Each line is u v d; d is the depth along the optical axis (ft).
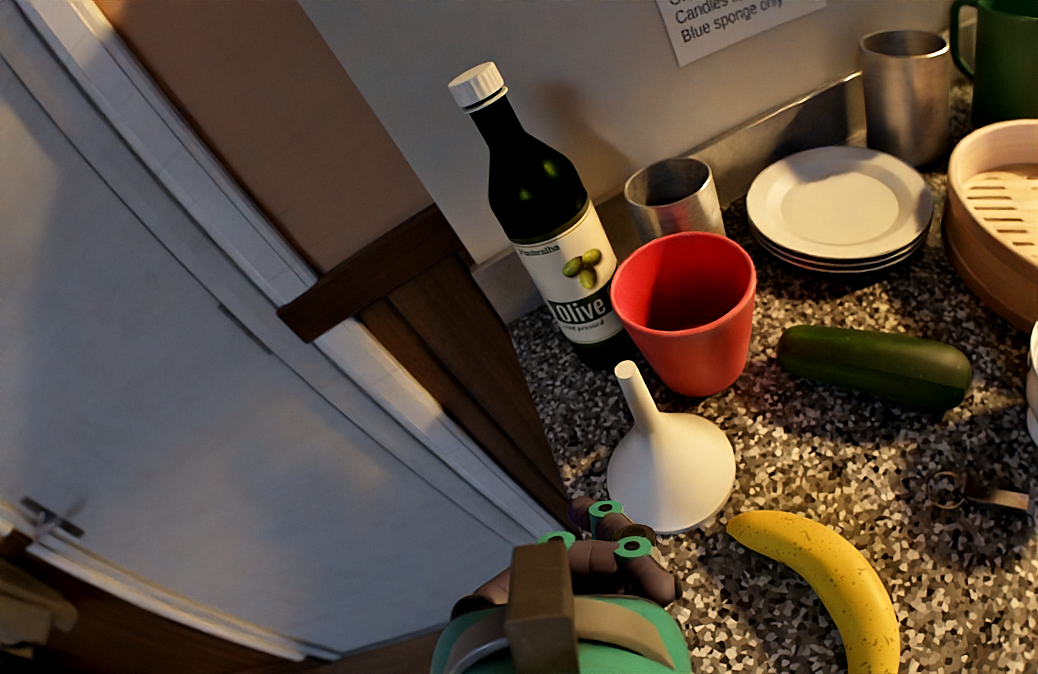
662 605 0.414
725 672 0.714
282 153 1.307
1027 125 0.848
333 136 1.317
